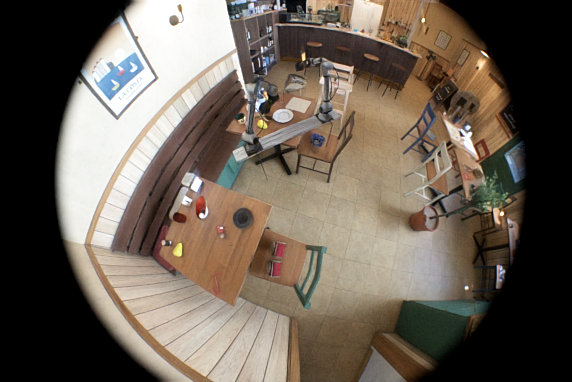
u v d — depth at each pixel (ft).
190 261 2.563
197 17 2.383
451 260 4.088
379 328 3.377
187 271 2.460
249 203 3.154
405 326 2.891
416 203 5.455
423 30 7.331
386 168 6.262
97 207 1.668
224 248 2.728
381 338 2.898
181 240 2.753
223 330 2.094
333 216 5.391
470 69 5.571
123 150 2.214
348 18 10.004
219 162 4.803
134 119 2.273
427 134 5.313
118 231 2.195
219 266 2.560
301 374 2.707
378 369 2.033
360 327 3.501
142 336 0.823
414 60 6.803
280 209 5.549
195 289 3.216
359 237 5.005
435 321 1.988
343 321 3.679
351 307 3.896
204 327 1.907
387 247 4.757
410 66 7.463
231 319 2.641
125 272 1.815
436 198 4.619
